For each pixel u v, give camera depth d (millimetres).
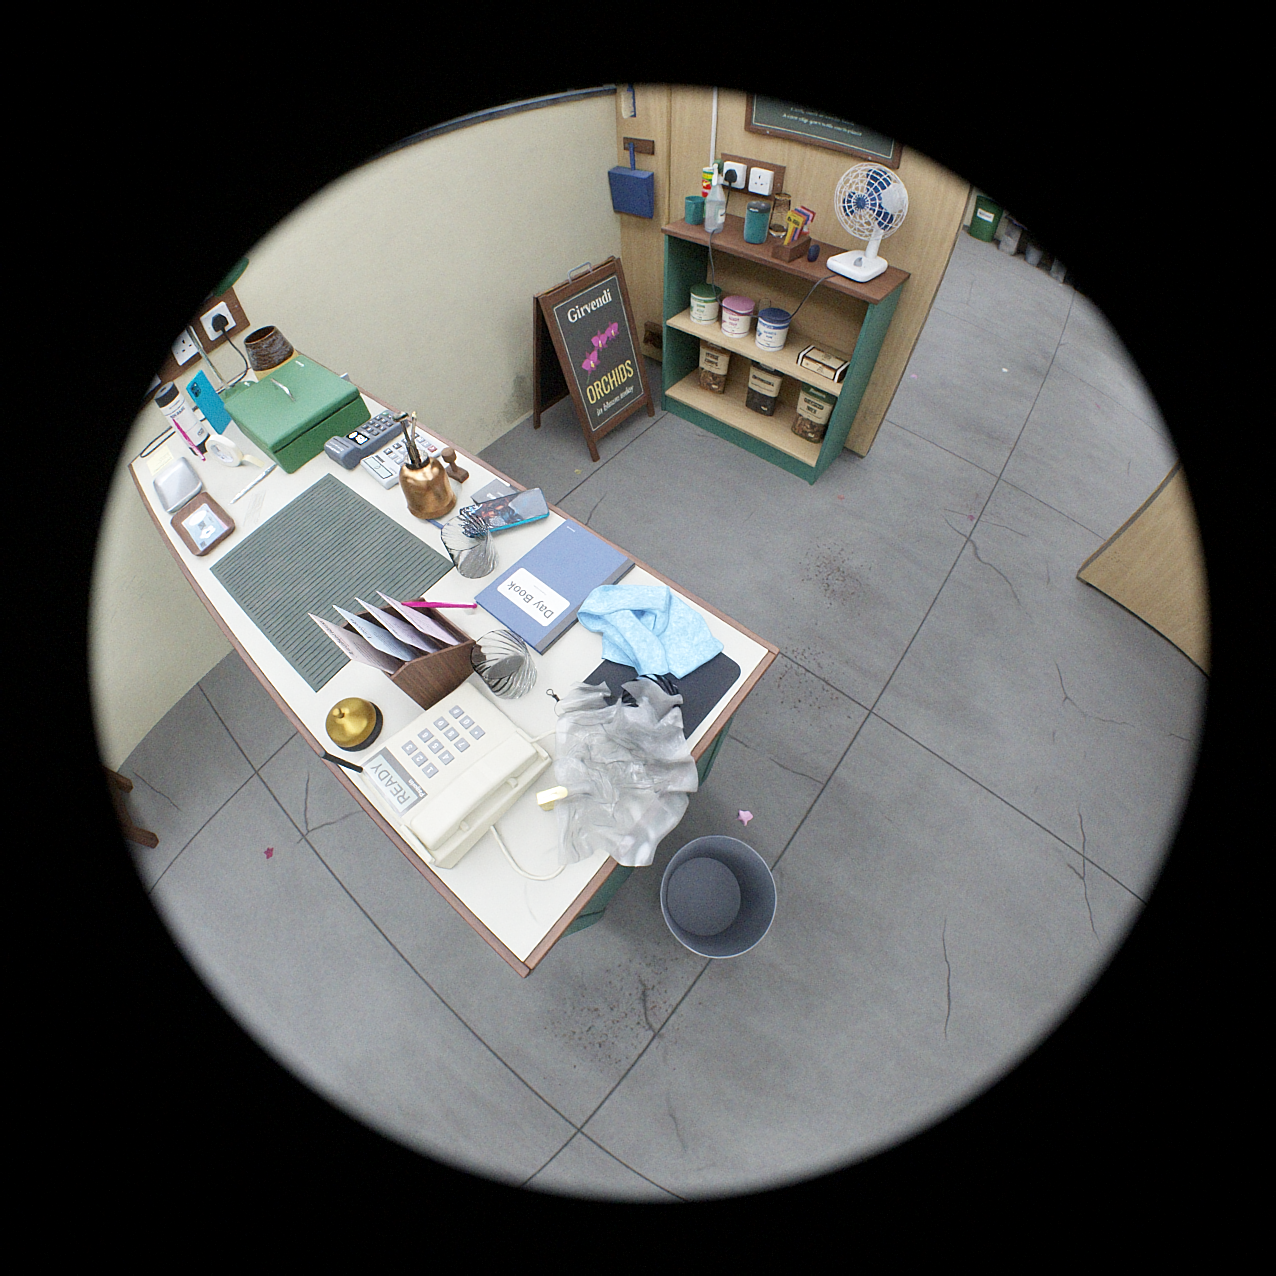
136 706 1547
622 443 2346
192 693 1721
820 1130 1100
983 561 2001
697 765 1071
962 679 1738
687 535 2066
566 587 837
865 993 1273
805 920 1374
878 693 1716
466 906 614
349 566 875
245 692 1725
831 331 1907
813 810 1527
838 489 2195
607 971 1315
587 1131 1114
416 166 1308
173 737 1632
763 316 1734
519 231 1778
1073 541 2065
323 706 747
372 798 679
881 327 1677
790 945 1342
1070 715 1661
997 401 2564
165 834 1455
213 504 963
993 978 1268
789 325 2004
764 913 1142
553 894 621
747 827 1504
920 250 1488
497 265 1804
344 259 1353
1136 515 1634
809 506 2144
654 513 2127
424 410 1954
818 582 1946
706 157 1668
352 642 629
